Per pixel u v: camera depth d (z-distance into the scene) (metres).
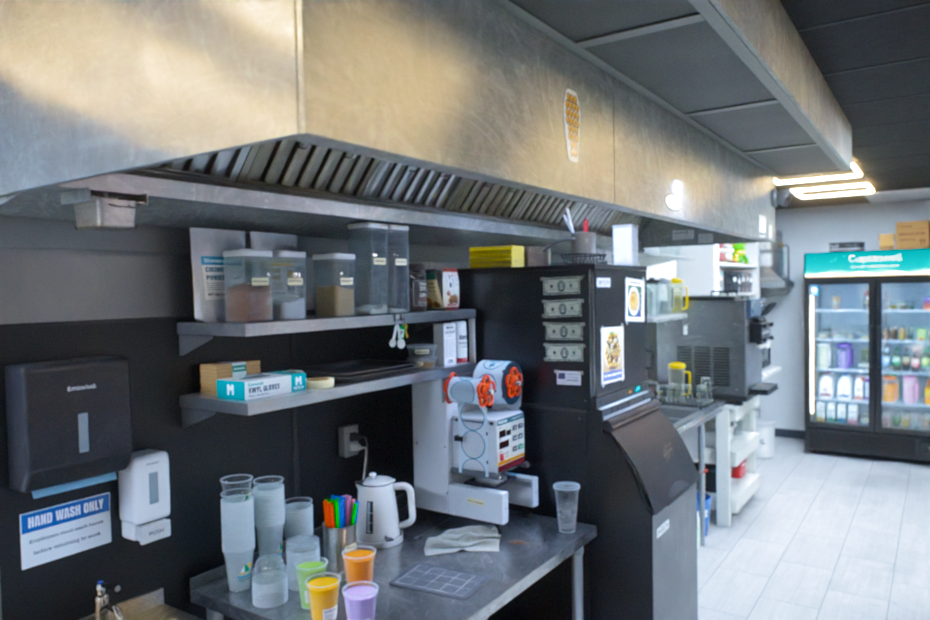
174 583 2.108
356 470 2.766
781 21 2.086
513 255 2.865
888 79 2.899
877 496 5.729
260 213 2.091
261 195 1.941
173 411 2.104
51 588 1.816
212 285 2.074
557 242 2.960
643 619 2.562
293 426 2.493
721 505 5.088
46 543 1.804
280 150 1.962
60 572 1.834
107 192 1.607
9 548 1.733
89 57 1.358
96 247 1.901
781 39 2.087
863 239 7.475
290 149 1.981
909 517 5.207
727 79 2.076
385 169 2.323
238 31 1.109
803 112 2.472
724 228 3.055
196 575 2.171
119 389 1.853
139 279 2.014
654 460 2.705
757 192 3.607
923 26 2.302
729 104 2.365
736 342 5.040
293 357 2.492
